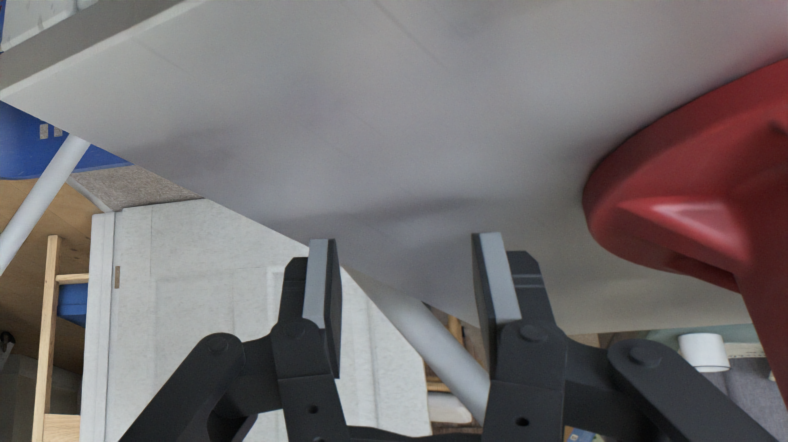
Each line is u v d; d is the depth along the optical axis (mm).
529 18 161
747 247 206
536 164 226
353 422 1903
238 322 2146
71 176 2284
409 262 325
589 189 231
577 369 161
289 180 253
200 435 179
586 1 155
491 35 168
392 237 297
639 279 319
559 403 145
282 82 195
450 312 398
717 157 191
